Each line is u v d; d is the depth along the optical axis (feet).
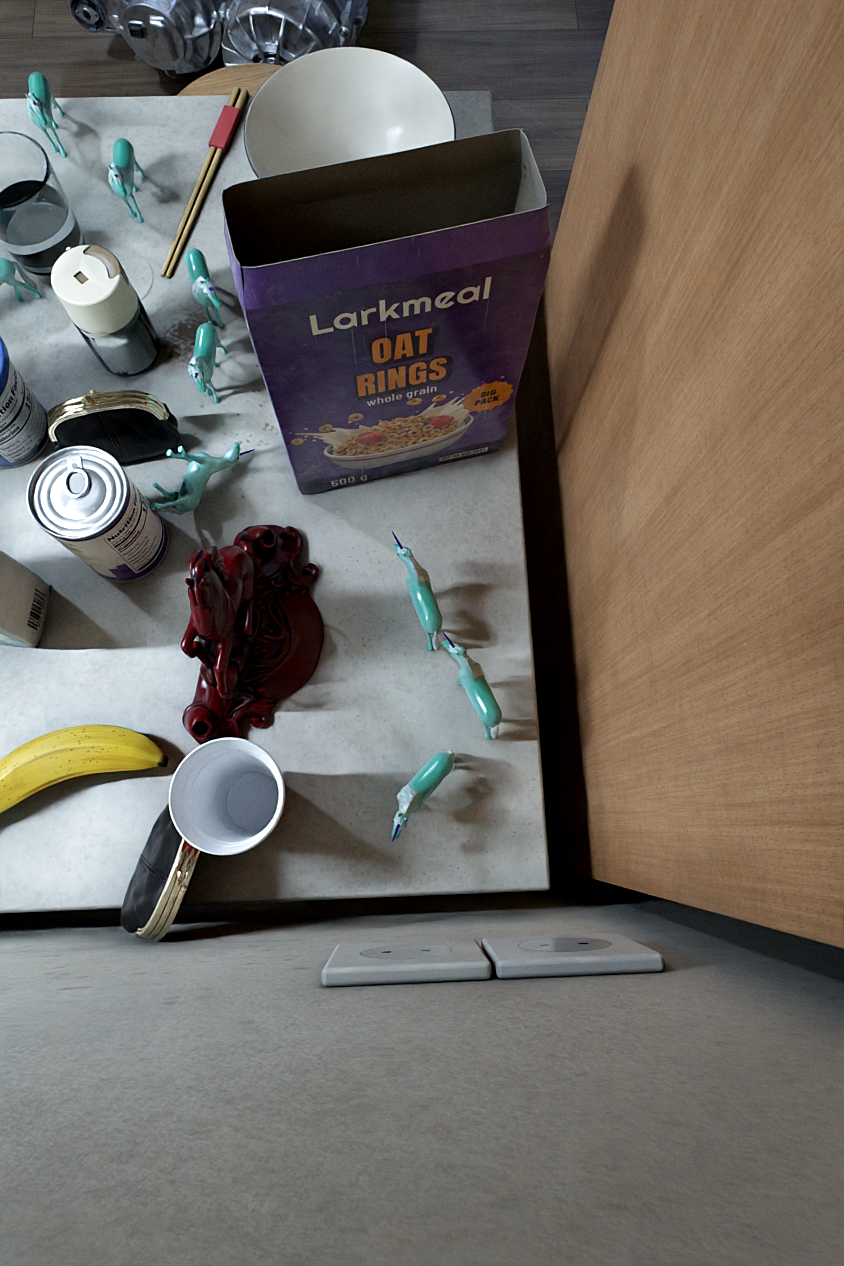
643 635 1.705
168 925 1.826
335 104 2.461
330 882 2.083
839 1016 0.961
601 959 1.273
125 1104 0.747
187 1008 1.150
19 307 2.467
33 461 2.348
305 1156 0.611
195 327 2.459
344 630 2.243
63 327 2.454
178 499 2.238
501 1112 0.687
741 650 1.218
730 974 1.238
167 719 2.176
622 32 1.708
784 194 1.039
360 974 1.261
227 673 2.016
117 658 2.213
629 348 1.735
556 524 2.589
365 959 1.335
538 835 2.120
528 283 1.629
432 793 2.141
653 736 1.660
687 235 1.379
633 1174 0.558
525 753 2.170
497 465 2.369
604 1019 0.992
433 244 1.457
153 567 2.255
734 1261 0.444
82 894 2.066
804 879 1.048
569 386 2.332
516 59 5.759
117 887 2.071
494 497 2.345
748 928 1.724
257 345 1.602
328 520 2.319
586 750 2.273
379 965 1.273
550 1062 0.824
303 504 2.330
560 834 2.700
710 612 1.334
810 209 0.977
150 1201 0.546
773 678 1.116
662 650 1.585
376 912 2.352
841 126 0.905
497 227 1.460
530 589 3.142
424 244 1.452
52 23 5.767
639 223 1.638
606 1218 0.498
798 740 1.052
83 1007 1.185
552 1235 0.480
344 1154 0.612
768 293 1.092
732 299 1.207
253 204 1.519
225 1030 1.013
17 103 2.647
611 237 1.845
